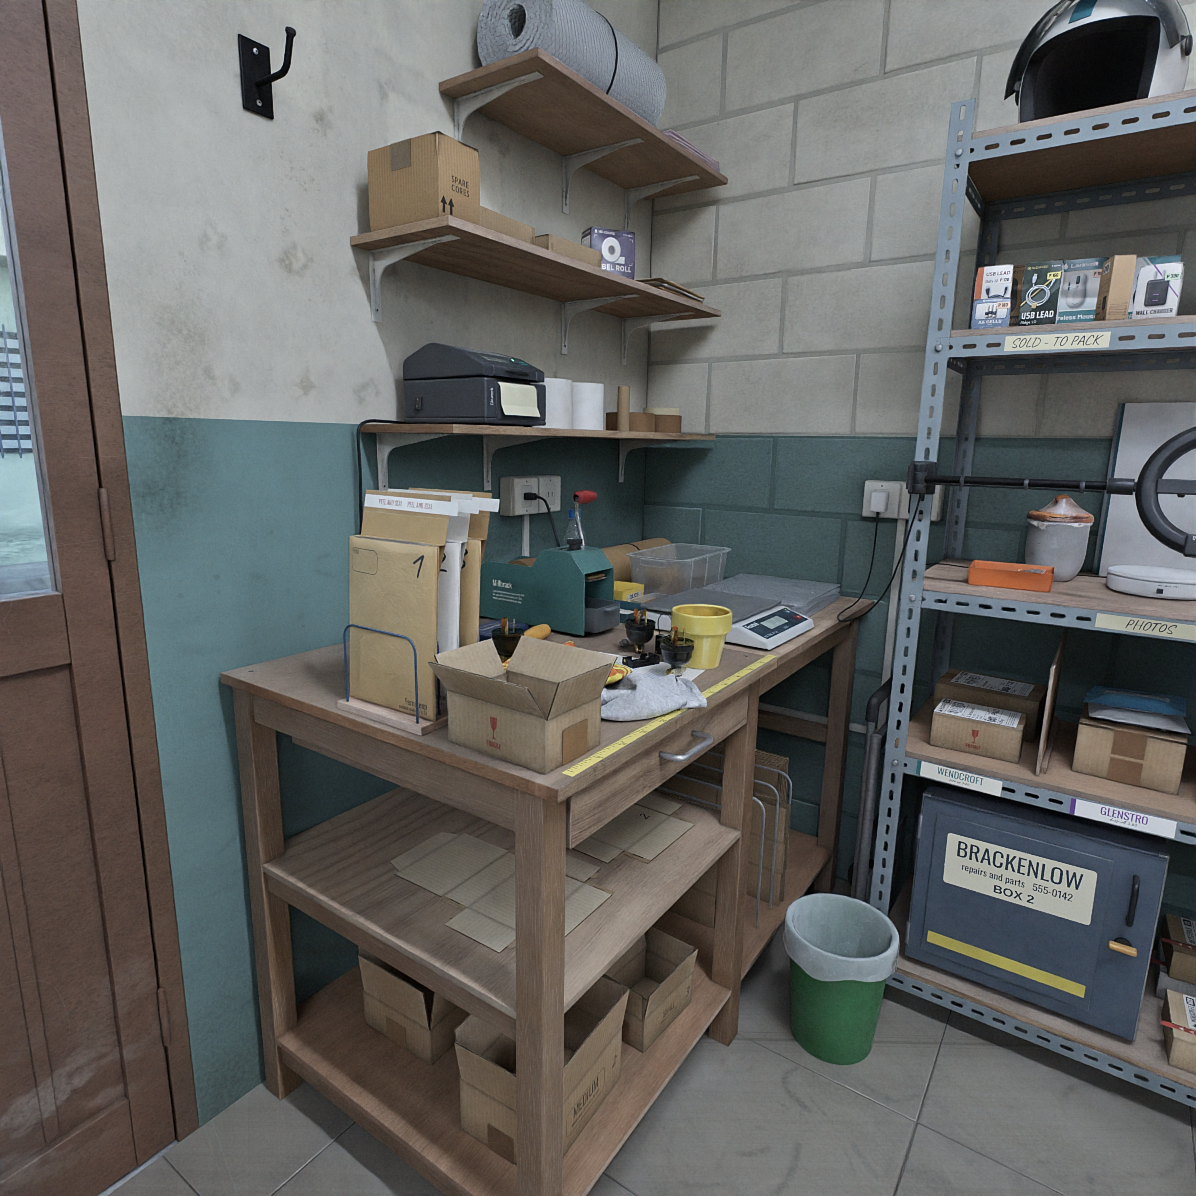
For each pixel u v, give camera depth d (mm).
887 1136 1293
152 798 1148
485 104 1470
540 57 1288
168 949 1200
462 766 900
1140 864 1310
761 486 2010
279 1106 1331
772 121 1846
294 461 1272
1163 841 1343
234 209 1135
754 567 2058
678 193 1972
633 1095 1214
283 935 1300
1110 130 1156
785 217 1864
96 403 1017
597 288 1631
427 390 1363
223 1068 1310
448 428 1238
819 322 1856
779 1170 1229
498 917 1117
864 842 1603
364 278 1339
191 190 1081
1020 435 1649
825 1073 1421
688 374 2081
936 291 1327
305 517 1303
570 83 1378
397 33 1329
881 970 1373
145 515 1087
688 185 1910
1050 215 1556
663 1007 1332
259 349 1196
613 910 1142
